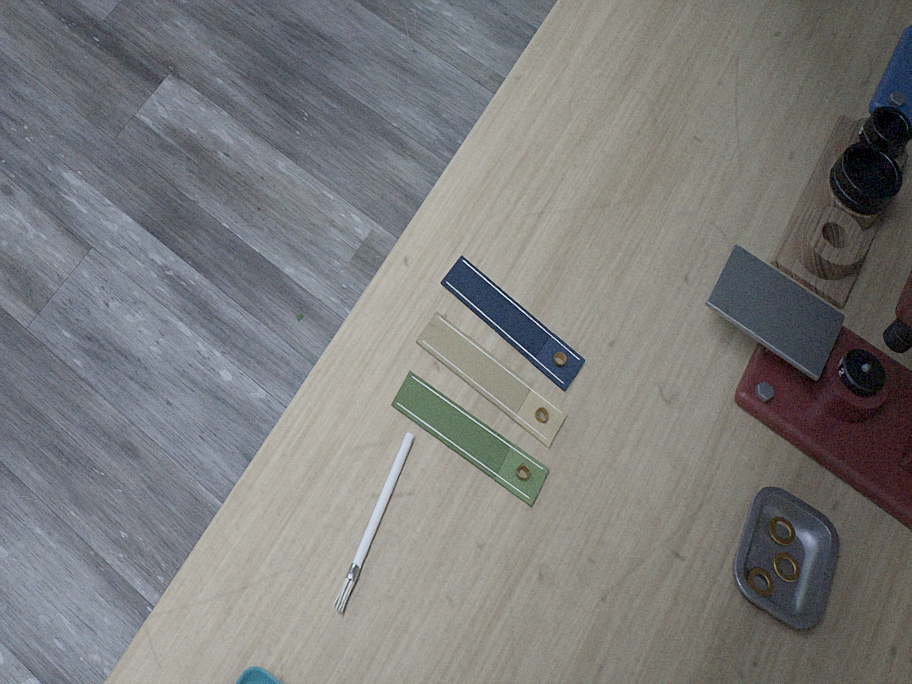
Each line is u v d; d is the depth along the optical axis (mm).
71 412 1814
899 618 811
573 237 958
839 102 1028
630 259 949
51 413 1813
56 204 1998
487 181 984
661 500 851
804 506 831
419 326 917
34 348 1866
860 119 981
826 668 795
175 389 1834
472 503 848
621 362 904
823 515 828
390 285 935
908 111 1003
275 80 2131
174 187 2017
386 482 850
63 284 1923
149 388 1835
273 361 1859
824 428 862
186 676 788
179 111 2095
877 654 799
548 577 823
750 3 1082
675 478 859
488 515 844
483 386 889
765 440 874
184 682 786
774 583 820
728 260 890
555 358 905
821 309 870
